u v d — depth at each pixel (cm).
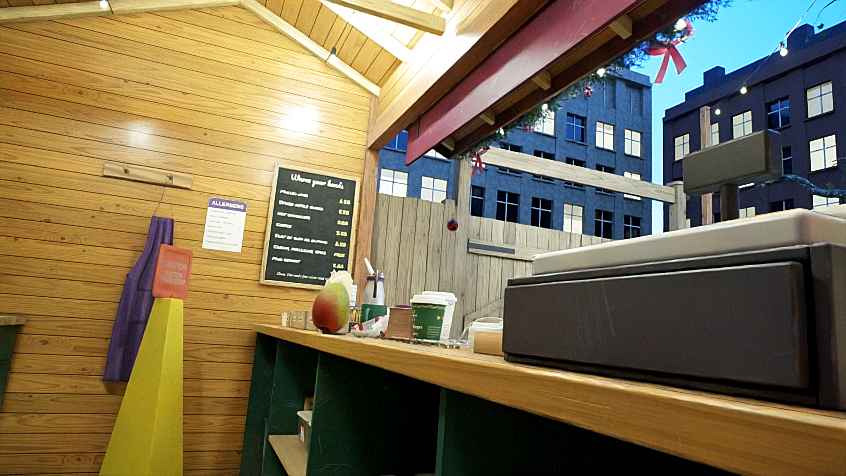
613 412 39.6
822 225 36.3
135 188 293.7
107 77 295.6
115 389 277.5
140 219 292.6
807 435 27.1
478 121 338.3
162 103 304.9
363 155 348.6
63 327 272.2
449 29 251.4
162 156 301.2
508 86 200.8
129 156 294.6
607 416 40.1
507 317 62.4
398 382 154.5
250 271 311.5
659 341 41.5
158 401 242.9
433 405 157.7
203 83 315.3
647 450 84.1
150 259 287.0
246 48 328.0
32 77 281.6
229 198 312.3
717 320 37.2
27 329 266.3
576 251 57.2
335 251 331.0
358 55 332.8
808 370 32.2
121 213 289.4
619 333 45.6
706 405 32.6
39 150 278.5
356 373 150.0
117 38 300.3
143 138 298.6
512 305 61.7
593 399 41.7
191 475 285.8
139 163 296.1
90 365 274.6
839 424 26.0
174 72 309.7
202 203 306.2
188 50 314.4
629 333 44.5
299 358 223.8
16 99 277.5
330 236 331.0
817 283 32.6
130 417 242.7
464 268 384.5
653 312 42.5
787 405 32.3
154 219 290.1
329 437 144.8
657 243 46.9
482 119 334.3
